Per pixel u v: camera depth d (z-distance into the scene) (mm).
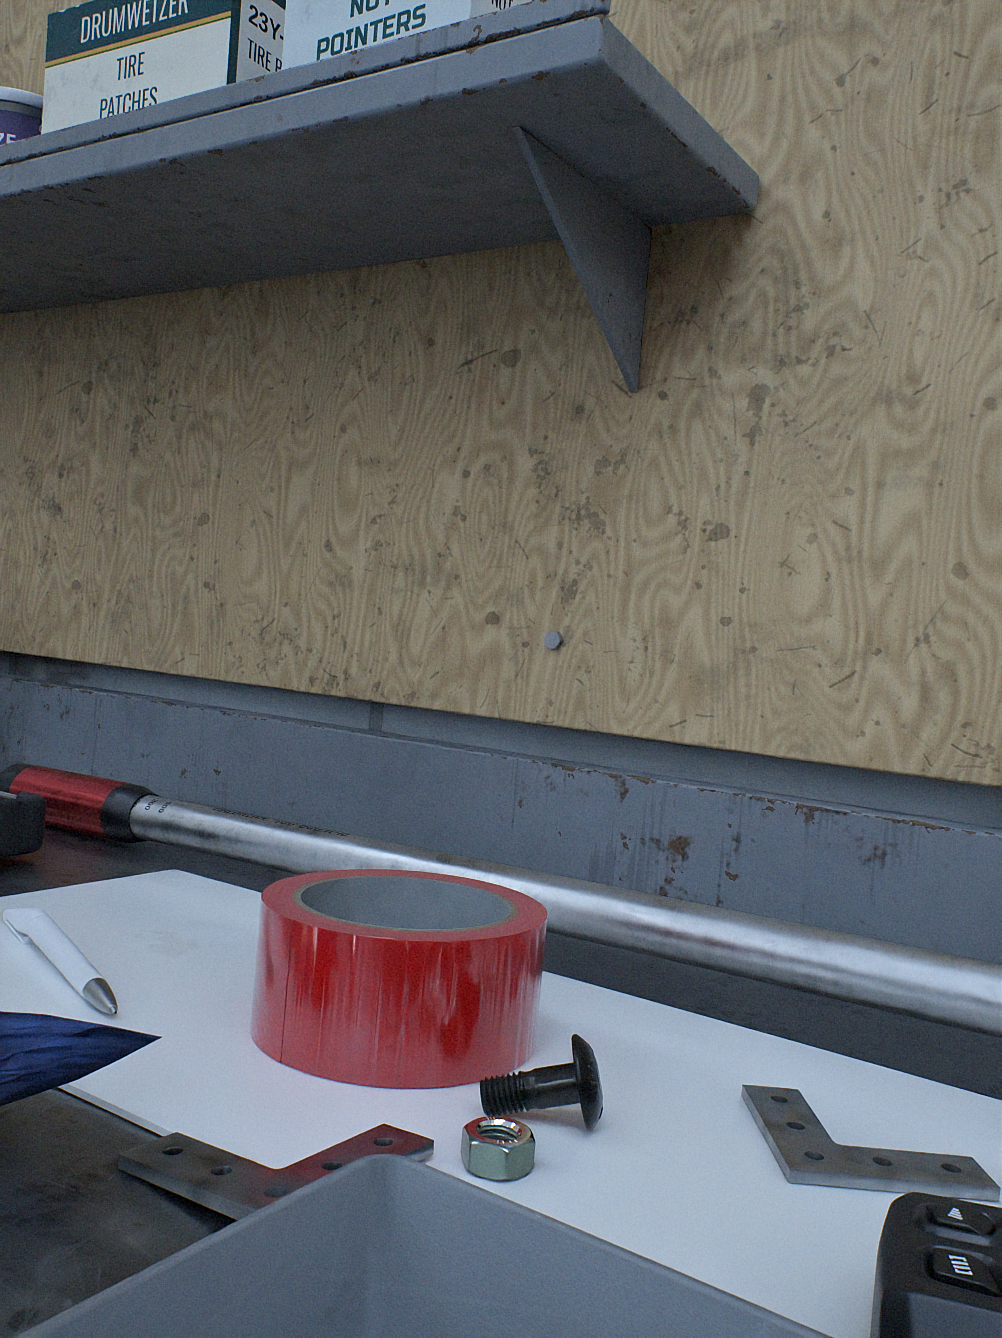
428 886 456
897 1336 224
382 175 590
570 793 646
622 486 640
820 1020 487
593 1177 321
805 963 470
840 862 561
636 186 576
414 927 457
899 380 558
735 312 605
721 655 606
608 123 510
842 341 573
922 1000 445
